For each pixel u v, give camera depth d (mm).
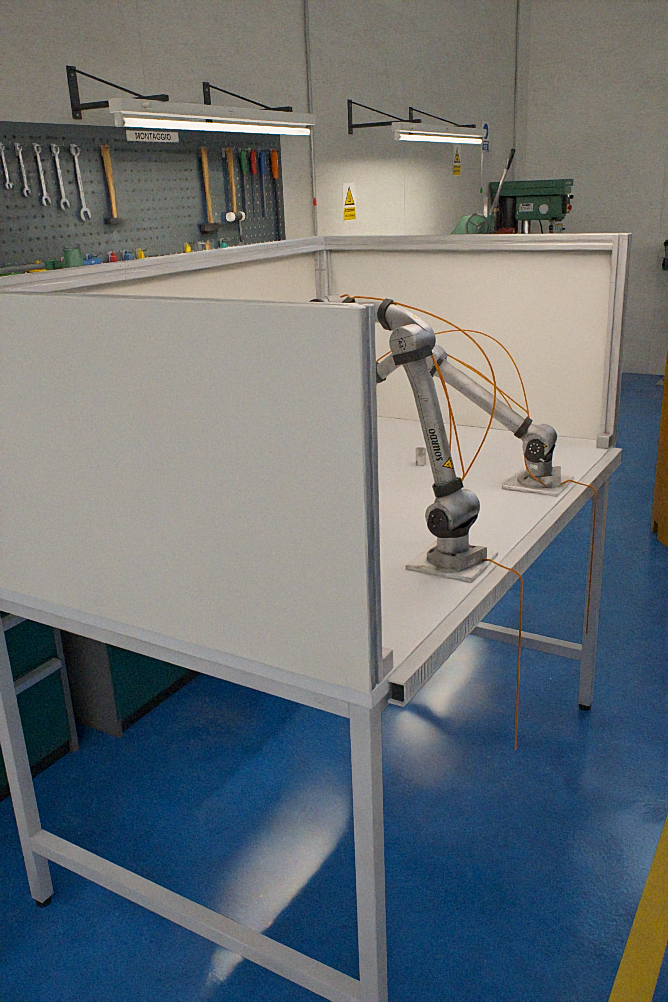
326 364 1193
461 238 2560
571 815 2376
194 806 2471
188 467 1388
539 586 3713
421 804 2442
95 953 2005
